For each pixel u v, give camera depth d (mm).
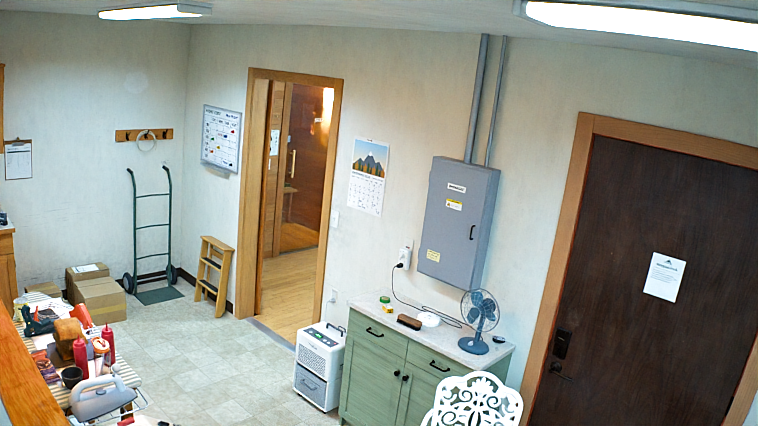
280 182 5885
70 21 3818
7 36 3474
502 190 2738
